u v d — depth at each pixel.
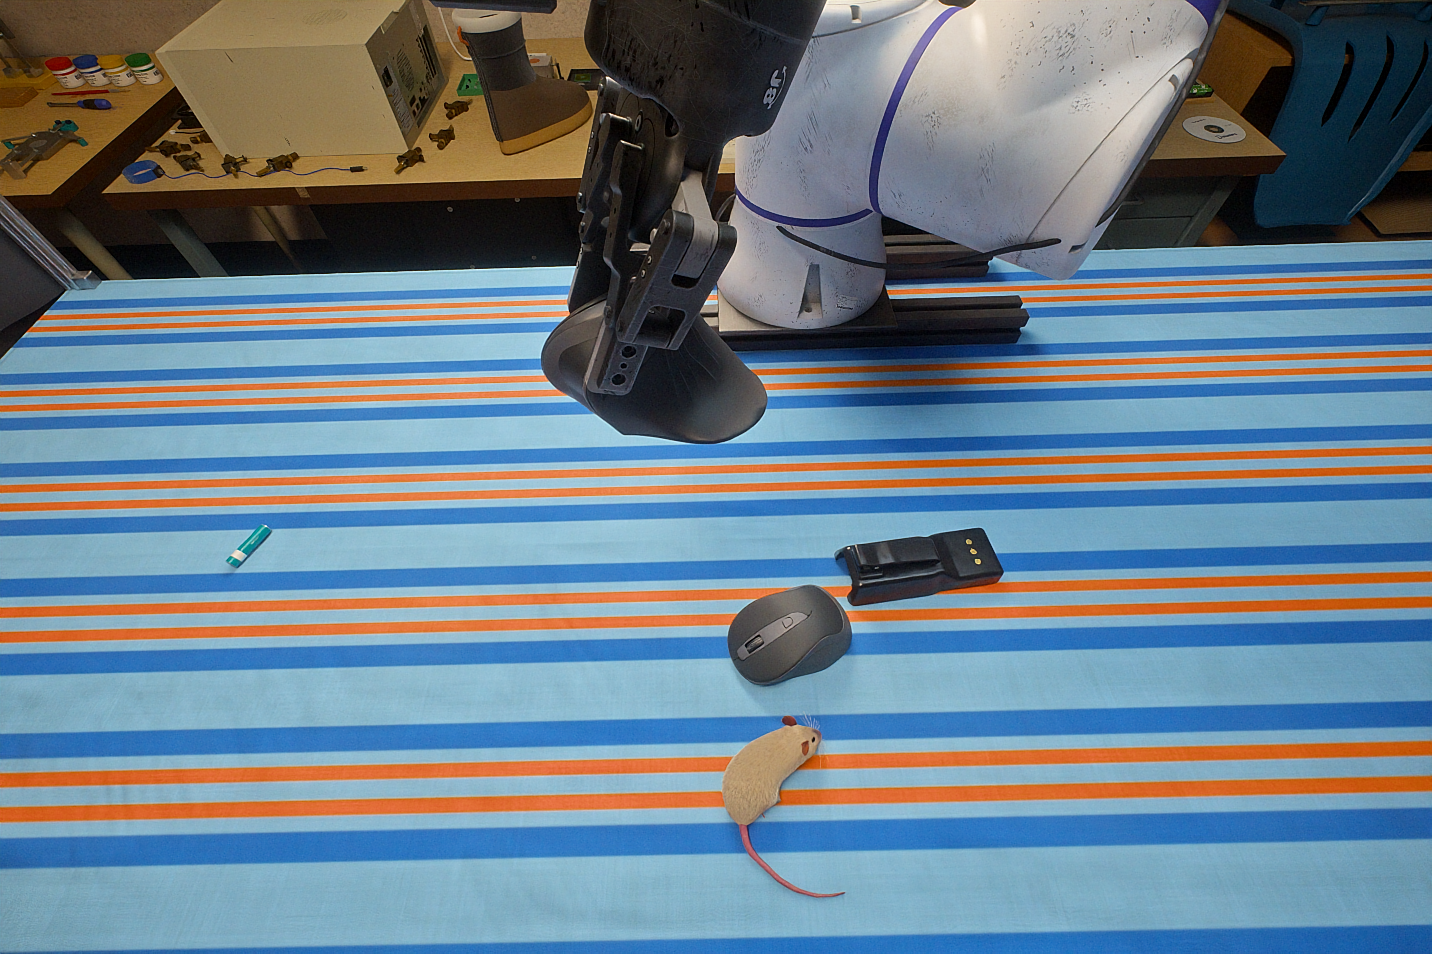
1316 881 0.402
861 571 0.510
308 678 0.499
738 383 0.333
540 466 0.622
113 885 0.417
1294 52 1.318
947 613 0.519
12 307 0.773
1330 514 0.567
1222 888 0.401
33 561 0.570
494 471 0.620
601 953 0.389
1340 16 1.357
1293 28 1.312
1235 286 0.764
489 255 1.951
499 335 0.743
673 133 0.206
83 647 0.519
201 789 0.451
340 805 0.443
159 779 0.456
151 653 0.515
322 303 0.788
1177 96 0.419
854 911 0.399
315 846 0.428
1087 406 0.653
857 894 0.404
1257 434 0.625
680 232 0.198
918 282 0.784
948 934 0.391
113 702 0.491
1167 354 0.696
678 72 0.192
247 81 1.180
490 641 0.514
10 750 0.471
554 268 0.821
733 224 0.658
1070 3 0.392
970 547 0.535
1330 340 0.703
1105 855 0.414
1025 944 0.387
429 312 0.772
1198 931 0.389
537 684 0.491
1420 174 1.836
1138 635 0.503
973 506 0.581
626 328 0.232
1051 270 0.474
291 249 2.069
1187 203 1.337
